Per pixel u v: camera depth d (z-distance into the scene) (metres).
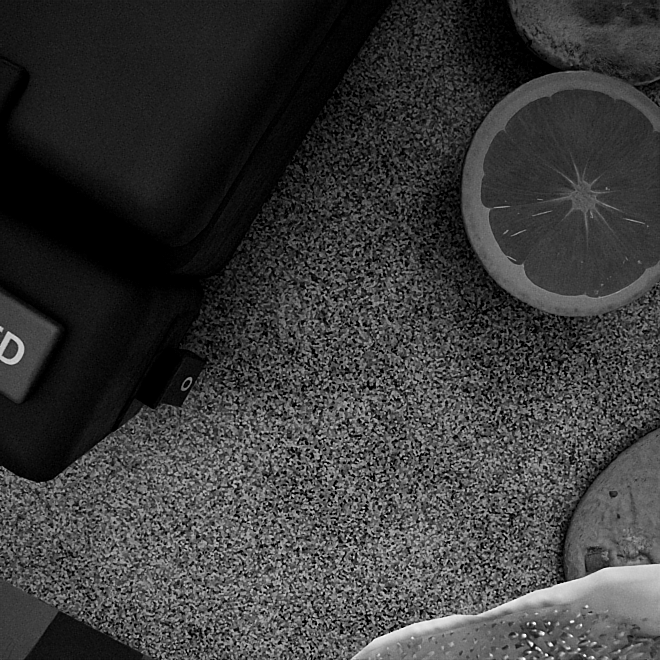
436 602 0.309
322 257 0.301
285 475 0.305
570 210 0.266
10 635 1.254
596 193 0.265
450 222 0.302
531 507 0.308
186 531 0.305
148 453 0.303
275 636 0.308
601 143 0.261
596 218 0.266
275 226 0.300
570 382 0.306
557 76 0.257
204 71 0.164
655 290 0.305
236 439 0.304
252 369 0.303
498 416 0.306
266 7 0.164
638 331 0.306
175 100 0.164
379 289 0.302
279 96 0.178
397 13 0.297
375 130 0.299
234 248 0.282
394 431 0.305
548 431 0.307
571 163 0.263
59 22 0.163
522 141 0.262
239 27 0.164
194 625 0.307
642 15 0.285
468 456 0.306
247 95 0.166
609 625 0.052
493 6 0.298
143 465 0.303
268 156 0.223
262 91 0.168
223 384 0.303
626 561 0.299
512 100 0.259
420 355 0.304
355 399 0.304
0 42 0.162
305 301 0.302
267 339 0.302
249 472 0.304
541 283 0.271
